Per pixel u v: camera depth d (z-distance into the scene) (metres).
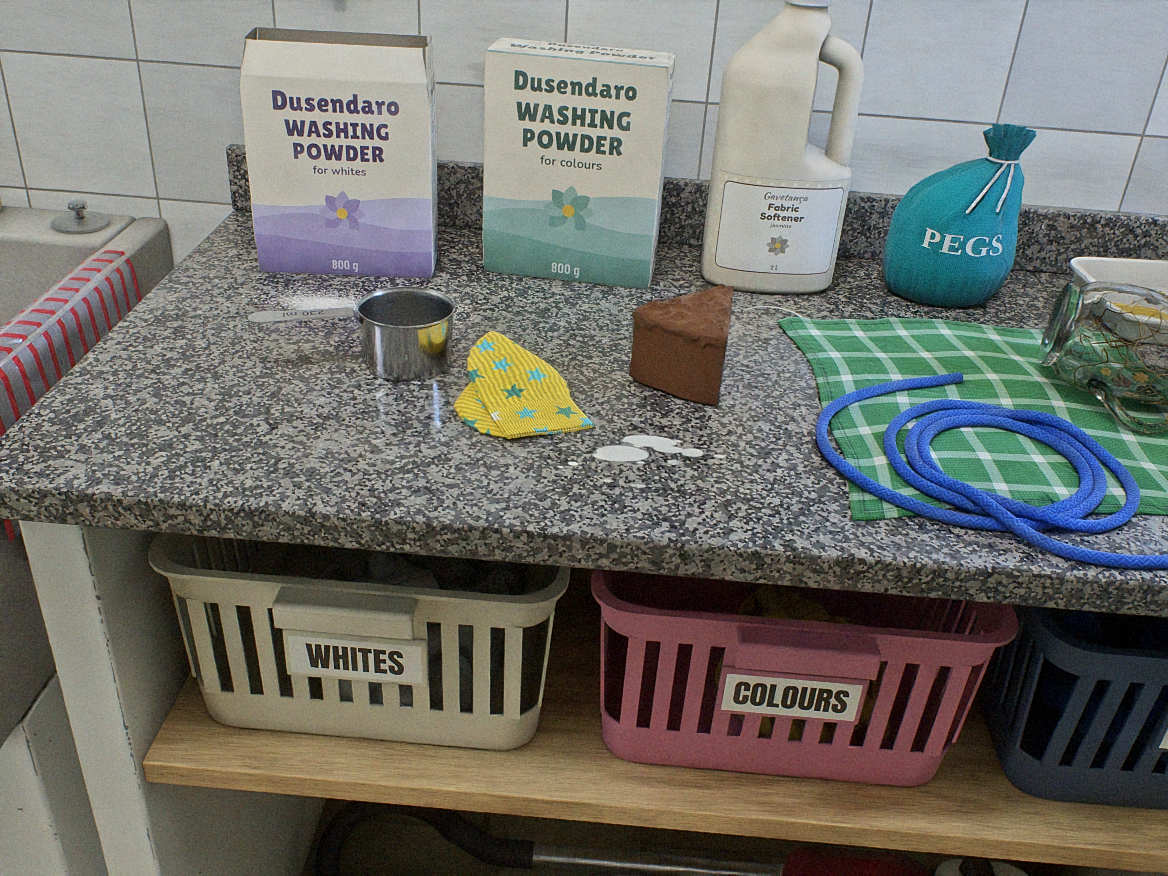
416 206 1.034
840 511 0.762
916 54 1.095
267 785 0.939
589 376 0.915
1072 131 1.124
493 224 1.069
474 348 0.901
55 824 1.083
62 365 1.012
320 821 1.598
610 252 1.065
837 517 0.756
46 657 1.037
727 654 0.877
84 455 0.767
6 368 0.927
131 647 0.895
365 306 0.904
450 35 1.113
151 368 0.882
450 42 1.117
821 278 1.085
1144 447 0.864
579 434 0.832
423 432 0.821
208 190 1.214
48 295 1.036
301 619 0.843
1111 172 1.142
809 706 0.895
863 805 0.939
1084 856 0.921
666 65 0.977
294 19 1.115
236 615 0.888
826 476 0.801
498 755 0.963
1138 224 1.150
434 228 1.066
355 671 0.906
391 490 0.752
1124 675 0.860
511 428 0.818
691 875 1.519
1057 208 1.156
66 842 1.109
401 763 0.949
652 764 0.965
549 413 0.842
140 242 1.170
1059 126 1.122
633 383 0.909
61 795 1.090
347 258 1.057
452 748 0.967
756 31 1.093
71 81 1.161
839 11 1.079
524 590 1.154
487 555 0.735
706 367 0.865
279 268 1.060
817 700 0.891
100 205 1.231
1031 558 0.727
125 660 0.886
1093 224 1.153
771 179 1.025
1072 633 1.080
